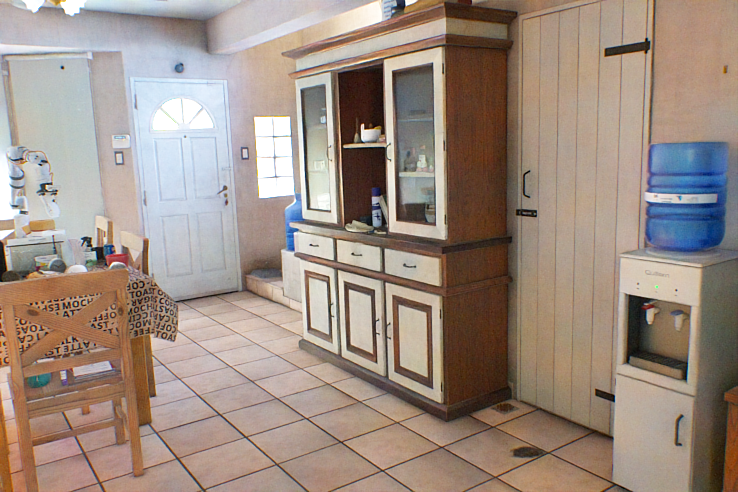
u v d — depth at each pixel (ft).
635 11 8.345
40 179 12.550
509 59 10.271
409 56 10.115
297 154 21.016
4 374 13.329
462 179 9.996
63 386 8.422
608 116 8.871
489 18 9.795
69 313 9.497
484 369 10.774
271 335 15.445
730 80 7.513
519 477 8.510
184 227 19.113
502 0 10.235
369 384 12.033
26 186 18.033
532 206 10.212
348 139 12.434
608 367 9.400
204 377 12.724
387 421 10.388
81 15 16.813
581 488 8.189
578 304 9.706
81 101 17.611
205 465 9.145
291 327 16.077
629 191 8.749
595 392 9.644
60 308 9.418
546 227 10.030
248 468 9.013
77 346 9.624
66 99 17.605
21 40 16.094
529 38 9.835
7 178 17.811
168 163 18.606
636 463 7.829
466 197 10.093
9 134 17.710
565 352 10.033
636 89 8.473
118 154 17.960
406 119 10.655
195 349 14.558
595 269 9.371
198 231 19.400
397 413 10.685
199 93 18.883
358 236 11.663
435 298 10.187
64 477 8.946
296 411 10.929
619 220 8.936
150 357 11.665
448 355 10.241
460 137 9.864
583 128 9.233
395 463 9.006
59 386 8.427
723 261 7.136
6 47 16.319
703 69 7.755
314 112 13.601
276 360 13.597
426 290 10.302
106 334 8.399
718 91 7.642
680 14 7.902
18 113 17.682
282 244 21.100
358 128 12.538
